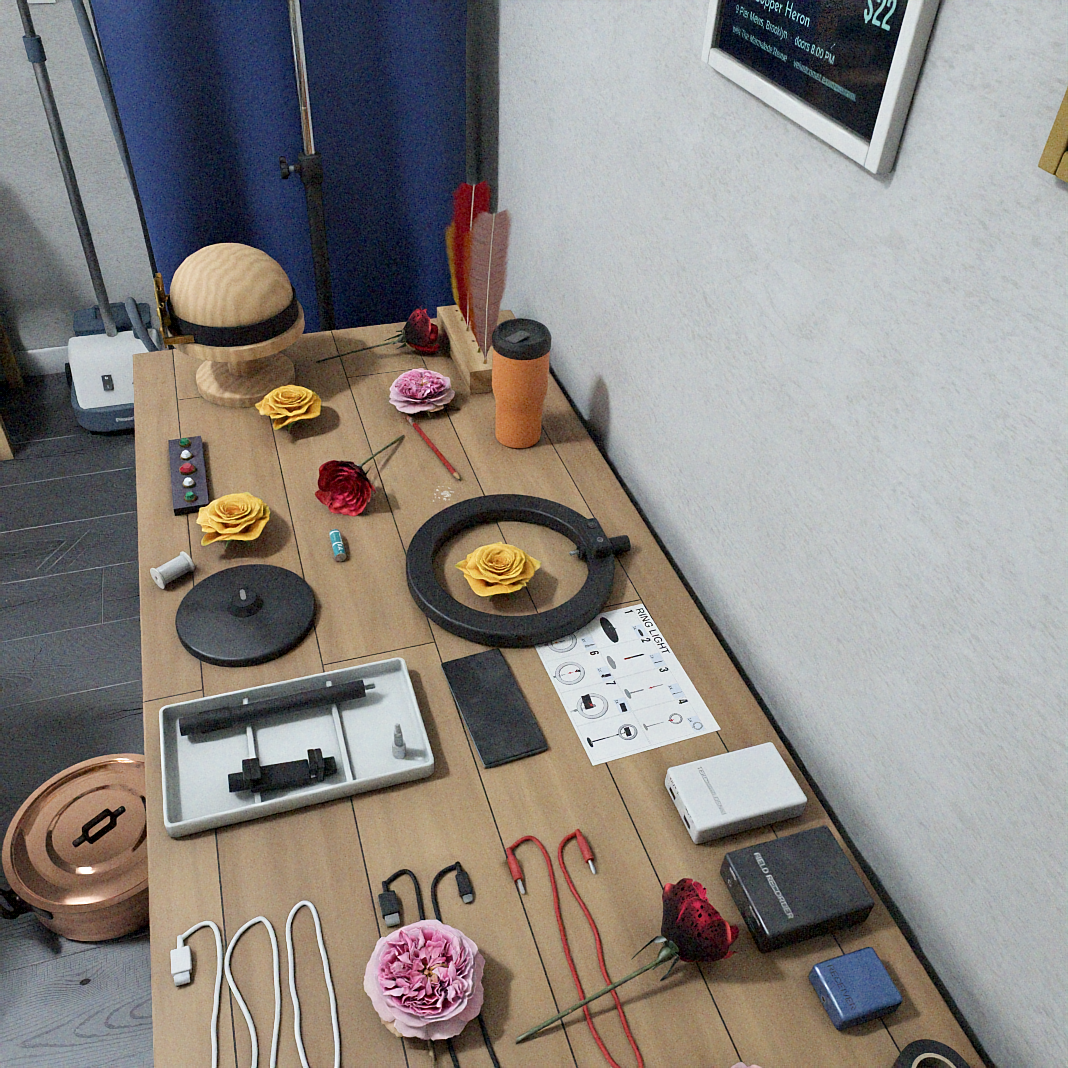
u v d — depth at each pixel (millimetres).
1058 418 638
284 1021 797
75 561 2293
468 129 1890
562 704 1059
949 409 736
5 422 2705
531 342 1320
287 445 1400
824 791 1015
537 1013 810
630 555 1249
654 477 1304
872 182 775
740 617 1132
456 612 1125
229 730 1011
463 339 1566
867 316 811
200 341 1379
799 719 1040
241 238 1682
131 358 2606
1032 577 685
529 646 1122
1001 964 790
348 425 1444
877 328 801
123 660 2068
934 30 684
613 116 1230
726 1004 821
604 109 1253
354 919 865
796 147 865
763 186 927
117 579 2253
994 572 720
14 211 2593
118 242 2727
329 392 1509
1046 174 614
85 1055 1474
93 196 2630
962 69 665
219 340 1372
